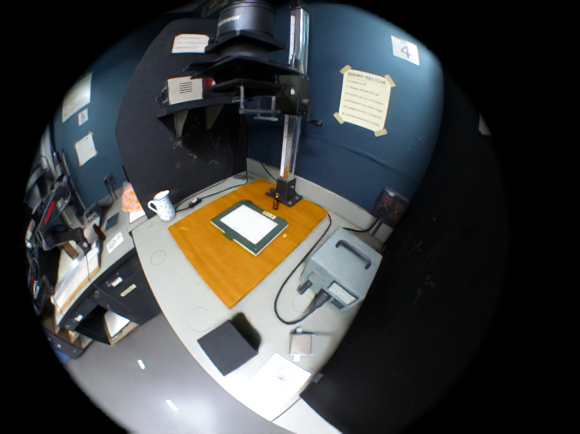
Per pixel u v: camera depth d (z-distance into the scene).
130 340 0.731
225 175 0.774
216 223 0.495
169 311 0.317
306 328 0.315
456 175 0.100
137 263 0.630
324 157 0.528
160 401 0.409
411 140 0.260
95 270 0.409
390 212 0.411
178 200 0.635
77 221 0.517
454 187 0.108
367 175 0.446
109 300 0.510
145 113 0.301
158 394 0.458
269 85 0.212
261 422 0.446
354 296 0.262
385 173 0.392
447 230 0.116
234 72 0.167
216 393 0.610
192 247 0.438
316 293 0.370
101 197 0.737
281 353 0.273
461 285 0.053
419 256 0.185
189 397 0.533
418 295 0.132
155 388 0.493
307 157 0.580
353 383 0.115
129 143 0.324
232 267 0.400
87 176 0.536
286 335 0.304
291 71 0.191
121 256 0.517
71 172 0.367
